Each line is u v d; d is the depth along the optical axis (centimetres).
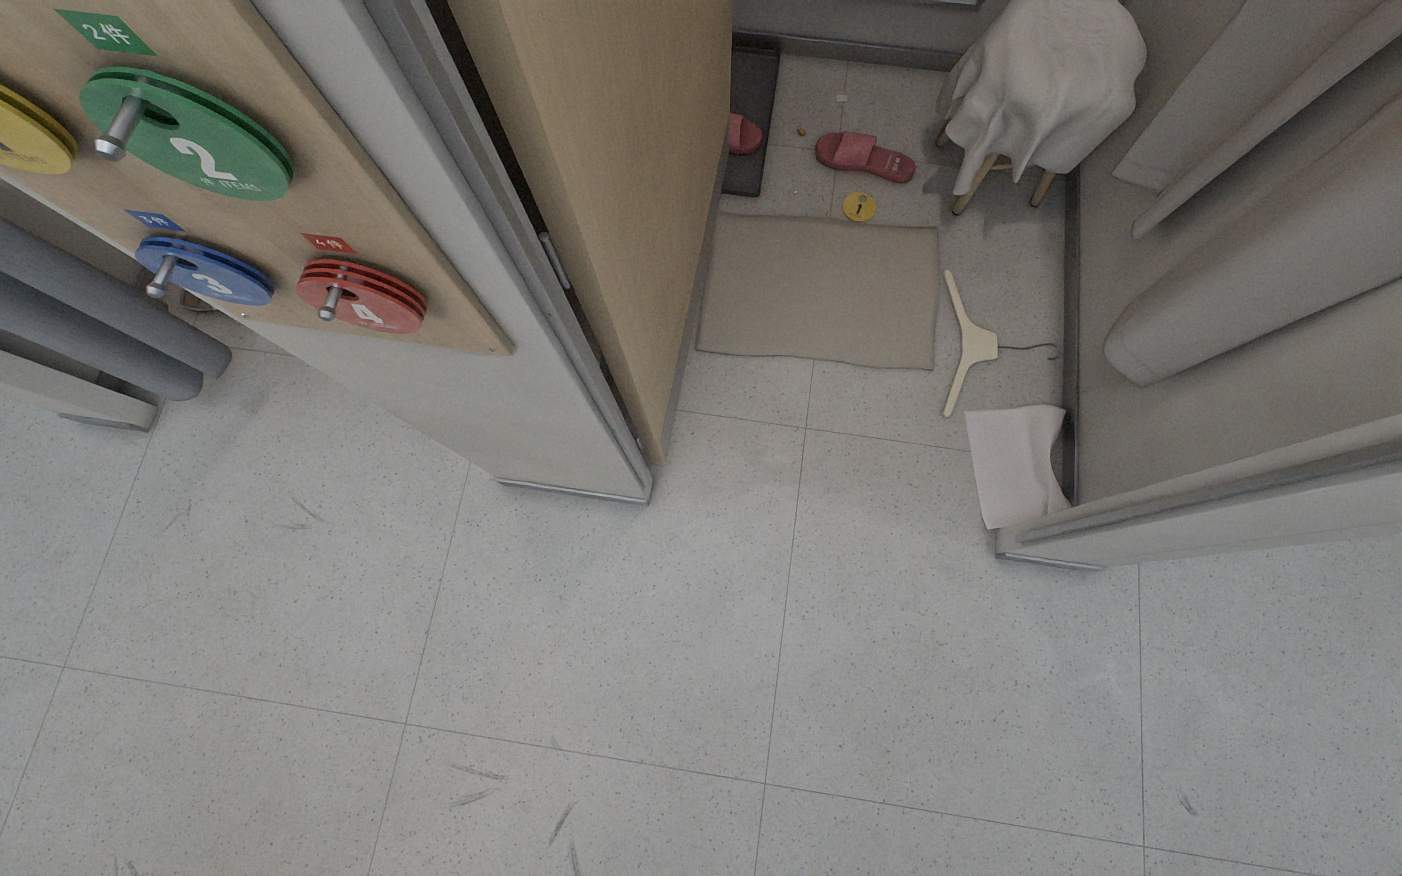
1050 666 150.2
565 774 145.3
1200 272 108.0
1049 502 154.4
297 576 156.9
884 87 191.7
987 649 151.3
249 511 161.1
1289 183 98.7
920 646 151.6
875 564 156.5
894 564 156.4
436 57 33.9
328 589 156.1
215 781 145.5
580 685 150.0
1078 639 151.7
